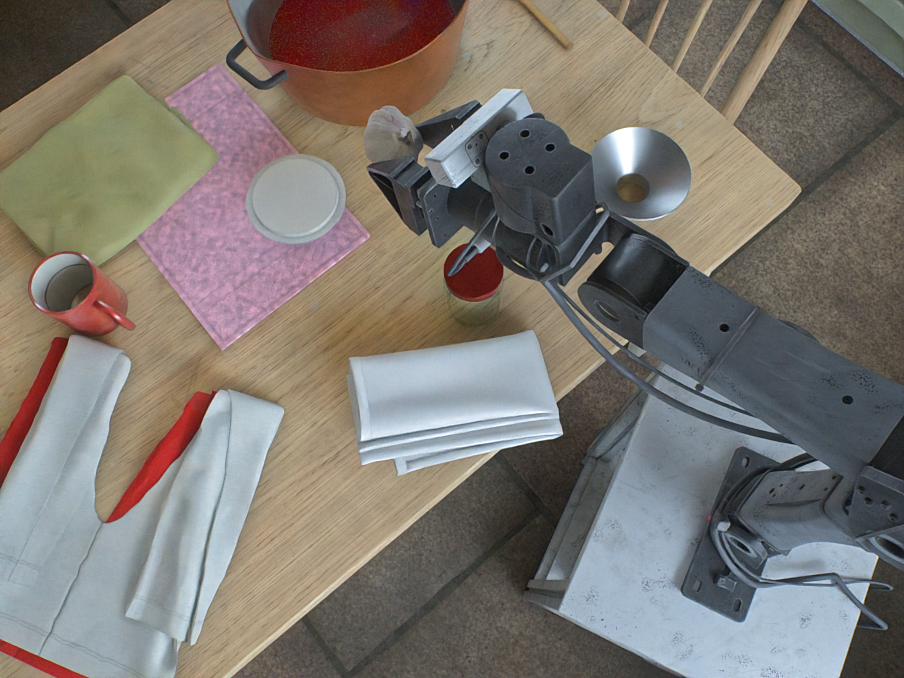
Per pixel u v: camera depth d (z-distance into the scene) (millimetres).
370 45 1057
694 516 900
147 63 1084
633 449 925
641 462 920
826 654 854
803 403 500
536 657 1558
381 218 1005
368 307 970
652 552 890
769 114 1908
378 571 1614
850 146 1879
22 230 980
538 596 1205
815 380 505
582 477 1524
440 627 1579
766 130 1896
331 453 917
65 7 2055
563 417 1700
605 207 573
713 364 524
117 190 997
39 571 874
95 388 919
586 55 1070
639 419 945
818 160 1869
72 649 856
